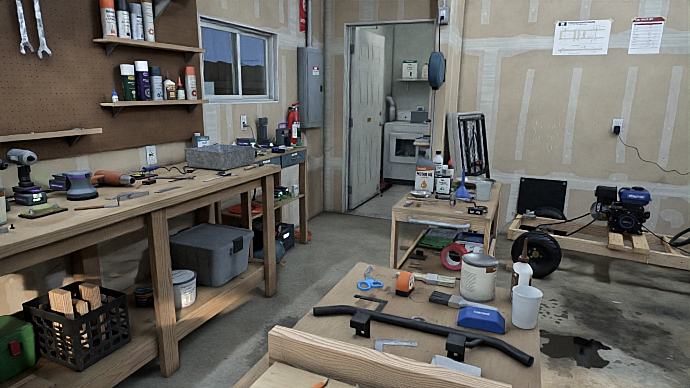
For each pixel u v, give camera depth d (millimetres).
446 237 2591
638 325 2624
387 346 1084
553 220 3781
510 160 4108
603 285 3166
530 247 3280
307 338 957
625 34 3554
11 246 1344
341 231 4306
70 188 1871
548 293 3028
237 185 2517
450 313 1250
